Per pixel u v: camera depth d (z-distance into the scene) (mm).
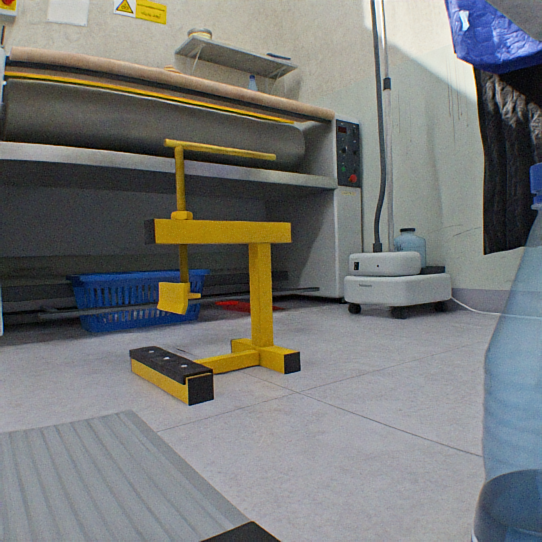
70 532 392
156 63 2312
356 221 2291
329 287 2257
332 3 2455
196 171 1712
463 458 549
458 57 1430
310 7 2604
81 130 1669
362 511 445
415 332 1437
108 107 1702
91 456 576
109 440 629
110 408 790
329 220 2238
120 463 558
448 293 1840
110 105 1708
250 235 1030
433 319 1697
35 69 1508
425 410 731
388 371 978
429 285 1765
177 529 411
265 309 1061
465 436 617
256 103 1907
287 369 977
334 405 770
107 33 2149
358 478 516
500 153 1540
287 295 2845
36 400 836
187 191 2119
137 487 496
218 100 1845
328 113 2131
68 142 1692
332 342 1310
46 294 1773
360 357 1114
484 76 1576
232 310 2142
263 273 1057
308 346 1262
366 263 1800
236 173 1822
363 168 2329
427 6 1959
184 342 1385
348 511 447
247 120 2125
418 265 1766
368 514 439
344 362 1068
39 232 1940
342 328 1548
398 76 2127
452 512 426
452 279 1945
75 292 1729
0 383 950
